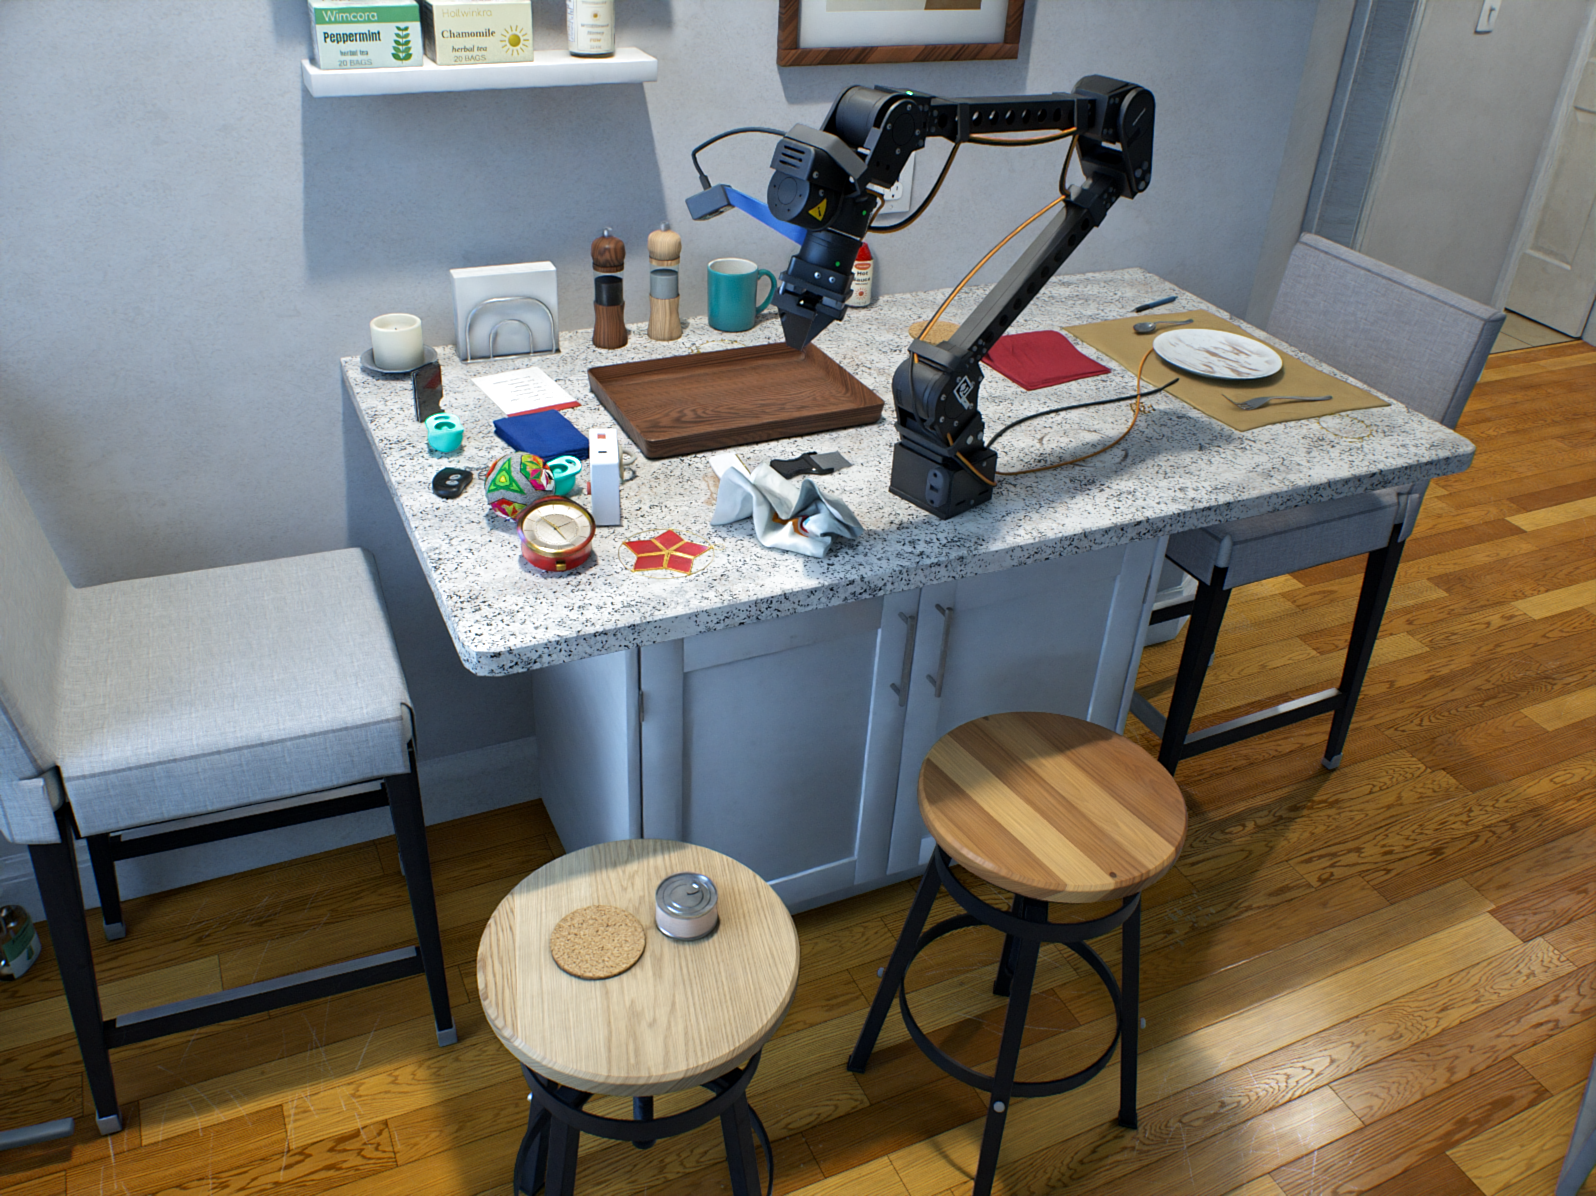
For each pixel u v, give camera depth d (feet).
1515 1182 6.215
